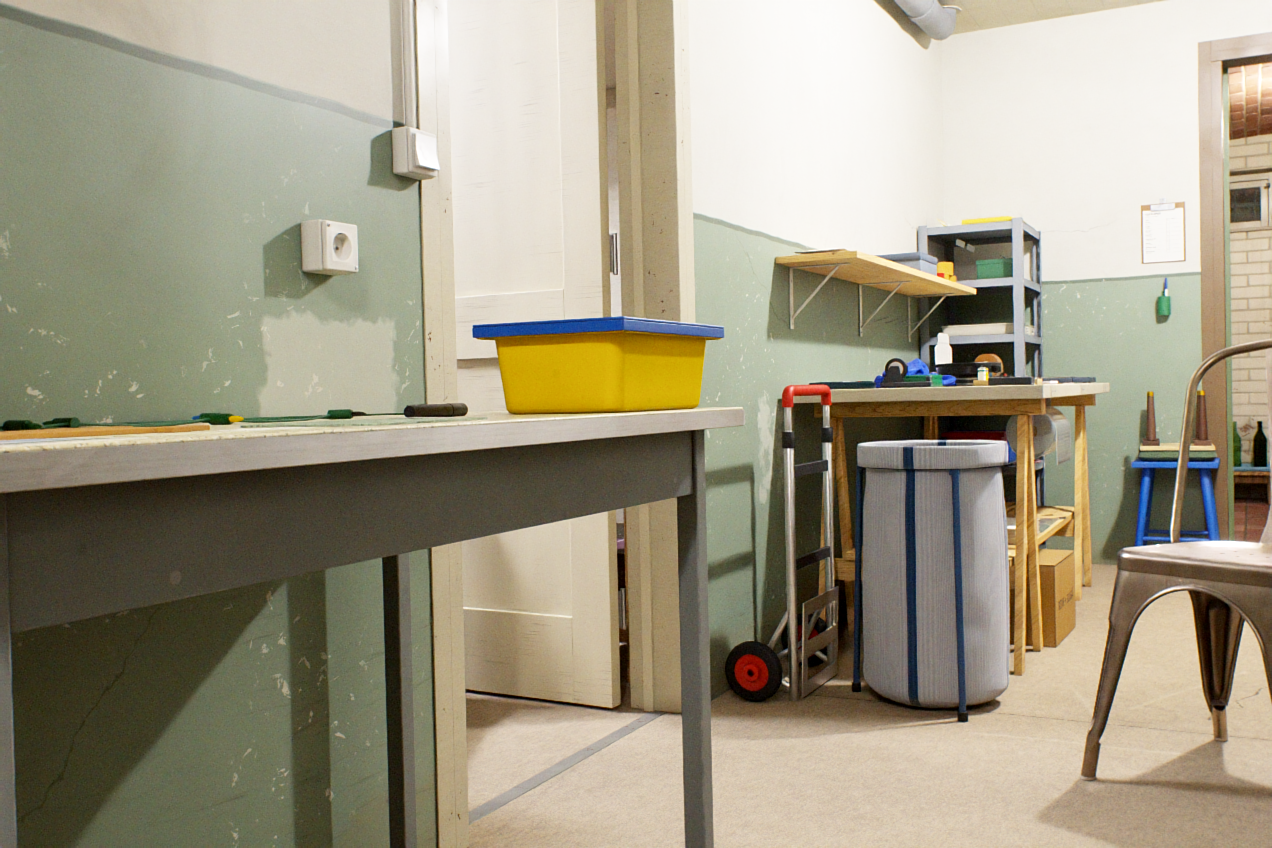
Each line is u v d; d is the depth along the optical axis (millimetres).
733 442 3113
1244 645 3447
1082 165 5039
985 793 2246
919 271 3908
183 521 801
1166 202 4896
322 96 1746
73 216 1375
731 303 3114
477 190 3052
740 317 3167
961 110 5259
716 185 3036
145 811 1453
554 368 1346
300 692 1690
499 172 3016
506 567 3040
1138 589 2252
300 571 898
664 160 2833
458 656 2019
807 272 3652
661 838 2056
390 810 1769
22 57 1321
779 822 2119
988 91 5205
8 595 683
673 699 2861
